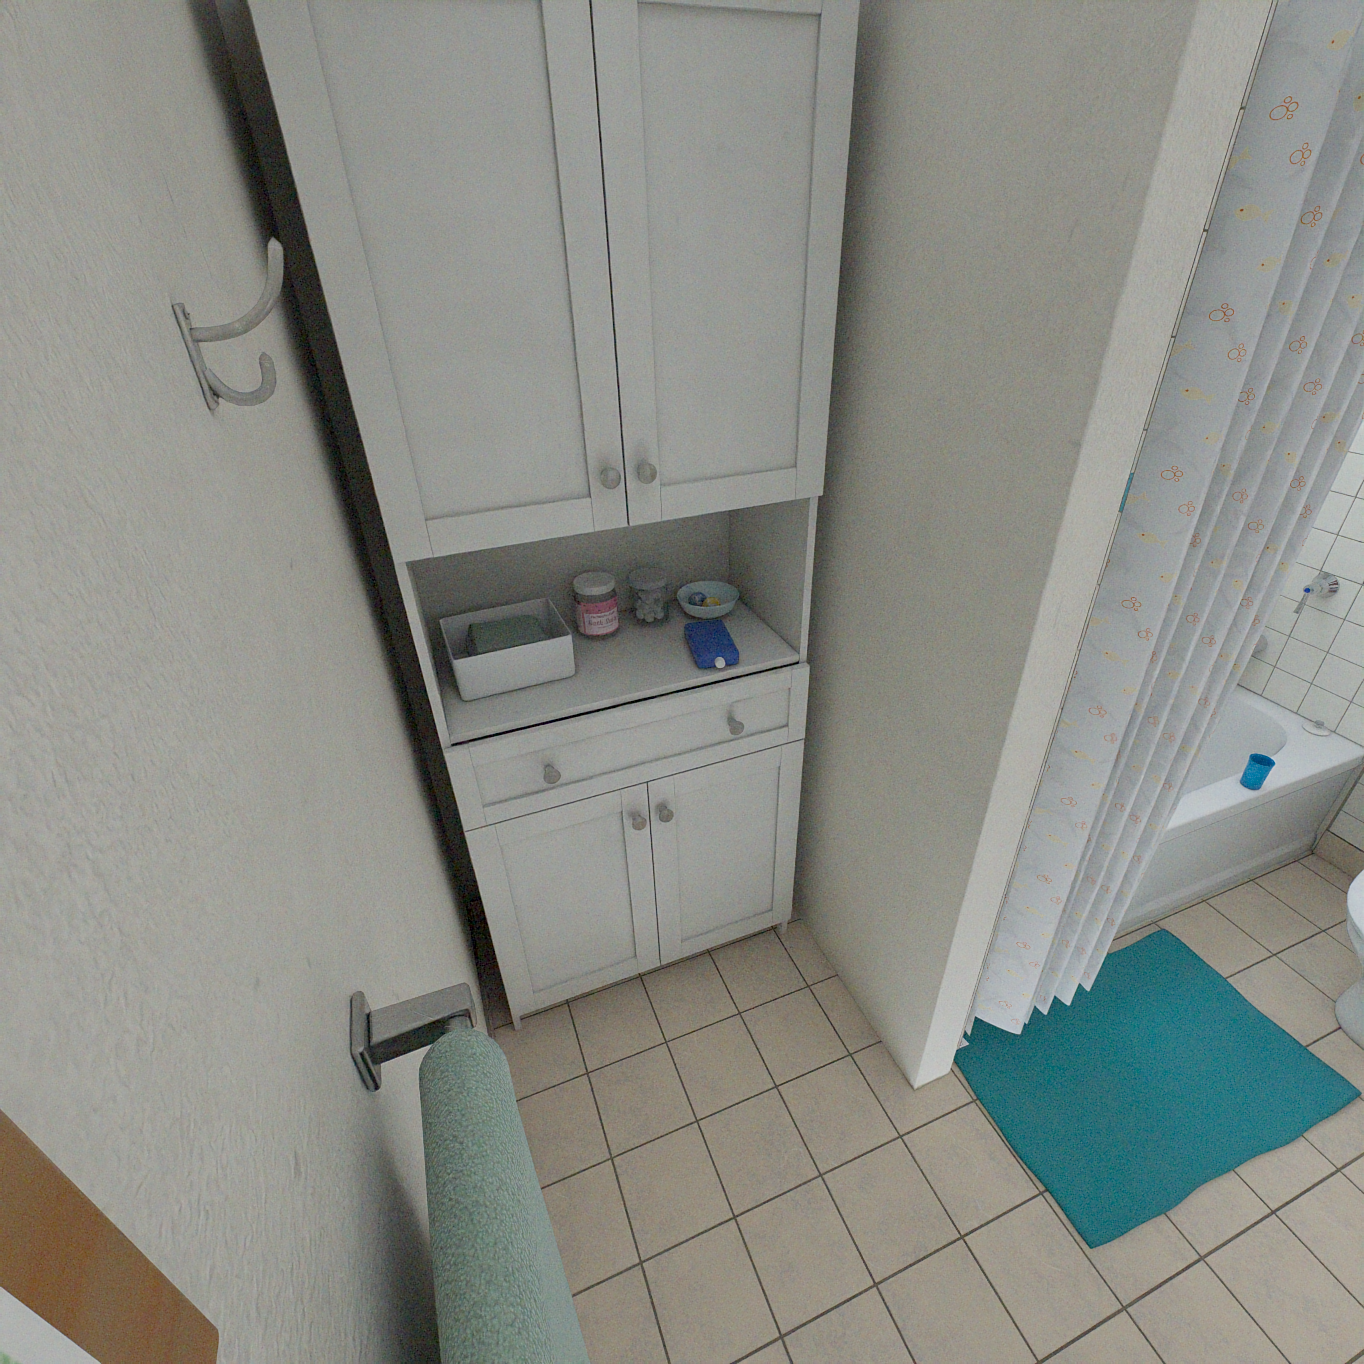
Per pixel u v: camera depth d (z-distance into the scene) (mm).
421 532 1121
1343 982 1881
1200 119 733
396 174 905
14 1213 130
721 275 1108
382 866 742
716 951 2014
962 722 1222
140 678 275
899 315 1148
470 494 1129
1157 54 716
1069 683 1124
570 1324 563
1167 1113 1611
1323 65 753
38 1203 137
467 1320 342
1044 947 1495
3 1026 162
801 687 1584
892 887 1563
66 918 195
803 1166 1546
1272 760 1906
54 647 220
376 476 1058
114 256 357
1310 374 986
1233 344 896
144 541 310
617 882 1681
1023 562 1020
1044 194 865
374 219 918
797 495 1341
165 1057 229
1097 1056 1725
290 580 610
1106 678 1176
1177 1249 1404
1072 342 873
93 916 207
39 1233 135
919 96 1012
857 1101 1658
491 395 1070
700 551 1770
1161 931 2016
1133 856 1519
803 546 1443
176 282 465
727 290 1122
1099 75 774
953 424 1089
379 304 964
